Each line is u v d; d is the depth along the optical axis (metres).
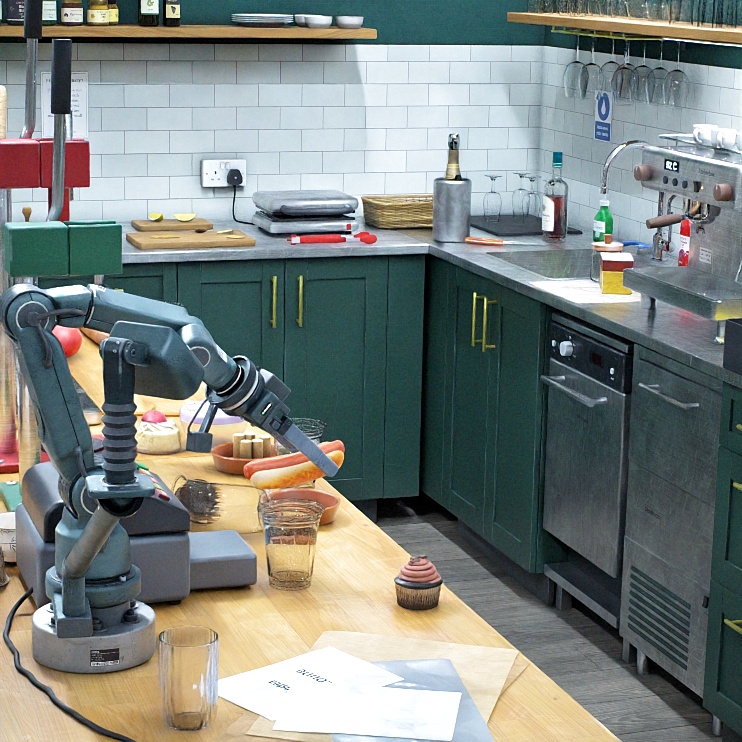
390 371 5.888
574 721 2.091
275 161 6.258
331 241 5.754
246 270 5.667
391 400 5.910
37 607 2.420
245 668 2.227
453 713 2.093
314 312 5.774
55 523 2.357
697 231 4.621
